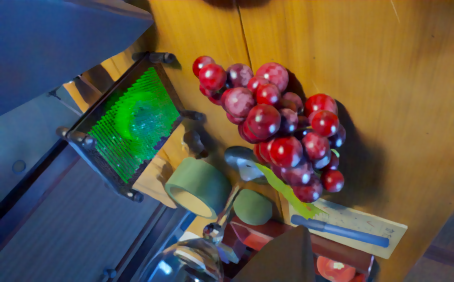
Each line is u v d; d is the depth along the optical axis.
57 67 0.062
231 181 0.458
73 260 1.543
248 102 0.201
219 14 0.243
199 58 0.253
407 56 0.188
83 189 1.536
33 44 0.050
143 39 0.316
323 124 0.191
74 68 0.068
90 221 1.610
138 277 2.052
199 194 0.425
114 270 1.757
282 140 0.198
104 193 1.668
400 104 0.217
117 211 1.780
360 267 0.394
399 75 0.201
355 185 0.315
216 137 0.386
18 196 1.228
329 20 0.200
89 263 1.646
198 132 0.399
